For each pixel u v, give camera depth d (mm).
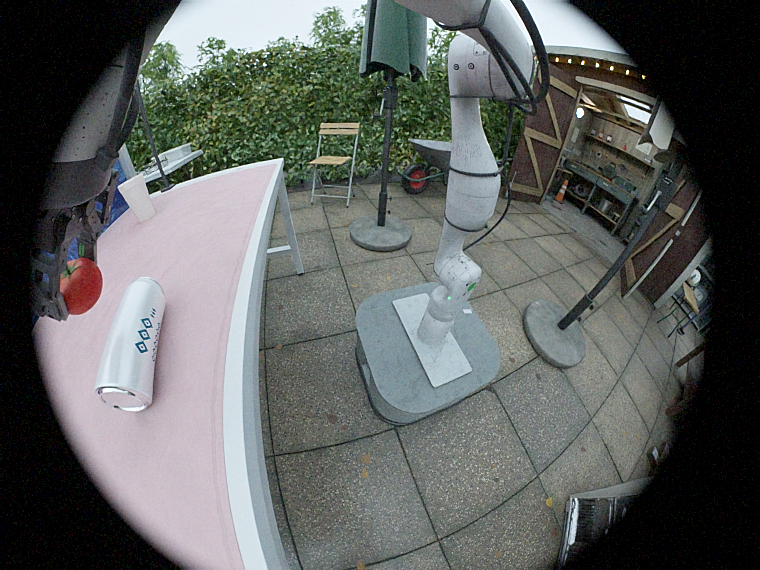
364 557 355
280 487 523
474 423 719
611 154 2086
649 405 544
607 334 988
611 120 1771
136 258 309
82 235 81
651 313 1109
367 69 896
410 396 549
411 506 499
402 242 1499
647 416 503
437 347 653
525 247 1688
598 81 967
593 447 520
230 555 60
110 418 105
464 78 178
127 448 93
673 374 608
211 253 319
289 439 660
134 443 100
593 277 1454
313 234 1638
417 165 2041
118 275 269
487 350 653
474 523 424
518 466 560
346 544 390
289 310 1106
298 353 933
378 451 653
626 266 1357
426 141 2169
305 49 1237
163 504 71
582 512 282
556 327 956
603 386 734
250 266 298
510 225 1977
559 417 676
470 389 559
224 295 254
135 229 409
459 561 317
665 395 531
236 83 1397
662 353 773
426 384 575
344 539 404
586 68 1002
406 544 391
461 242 440
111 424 101
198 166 1662
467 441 667
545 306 1091
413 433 704
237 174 676
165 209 489
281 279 1270
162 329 204
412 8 78
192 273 282
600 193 2582
